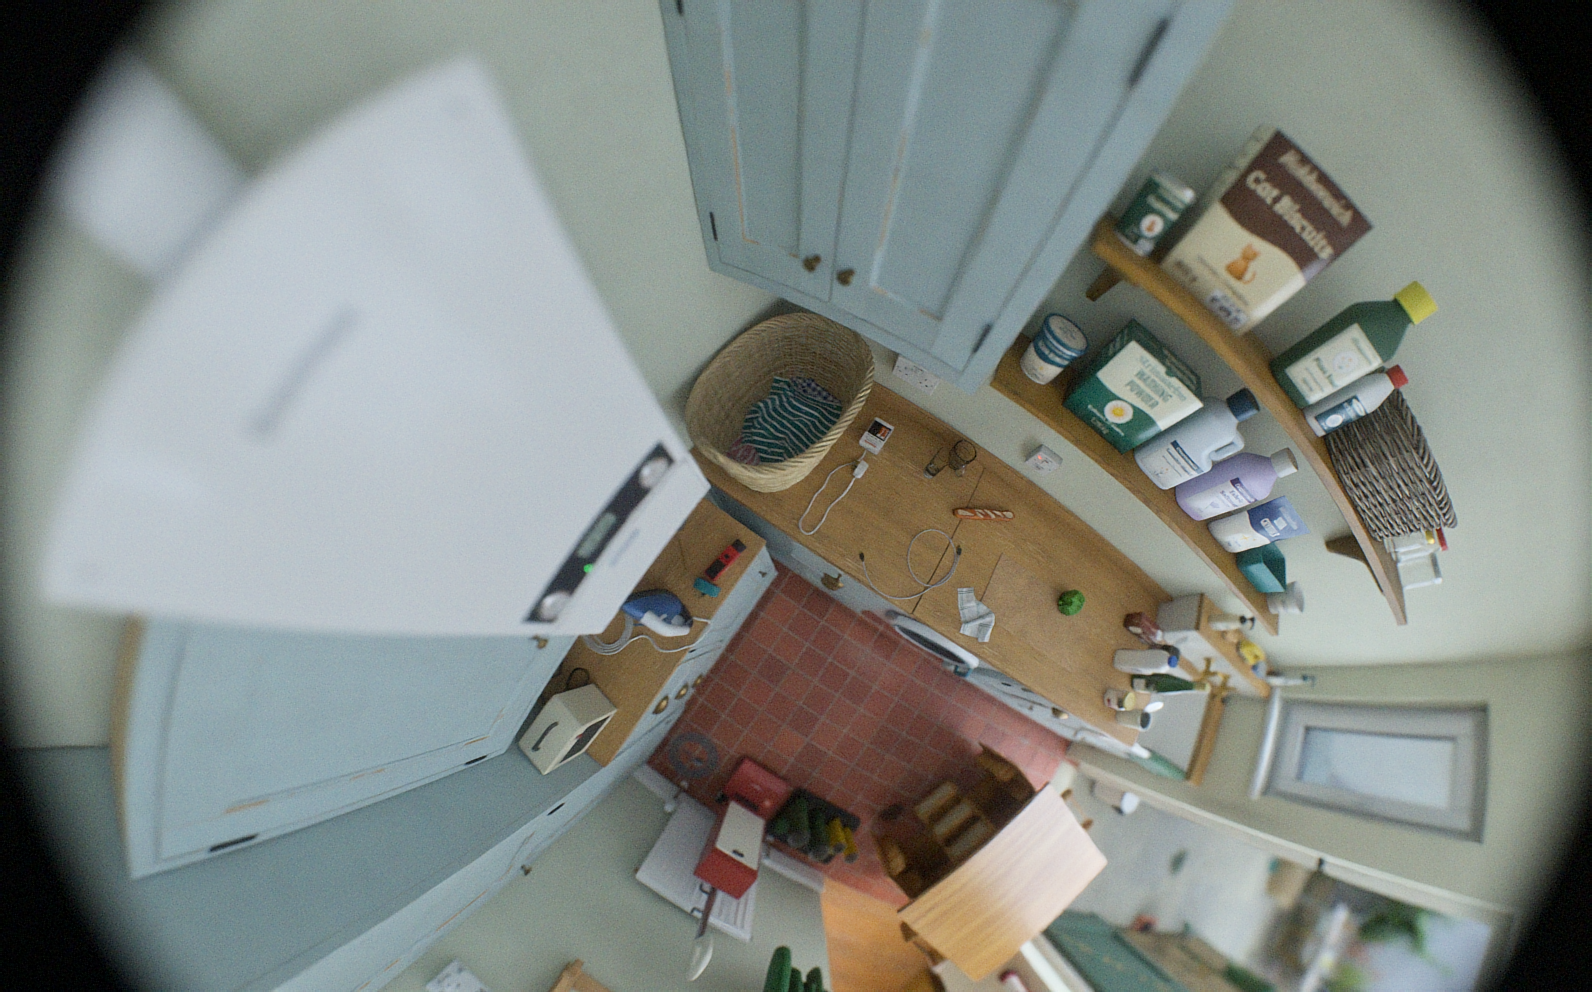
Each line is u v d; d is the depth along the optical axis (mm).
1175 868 1121
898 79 210
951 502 1068
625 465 421
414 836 238
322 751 152
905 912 802
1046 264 310
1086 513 966
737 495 1045
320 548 110
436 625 233
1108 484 814
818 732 1609
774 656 1734
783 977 487
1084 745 1461
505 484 260
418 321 125
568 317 229
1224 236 192
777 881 1134
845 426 832
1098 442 568
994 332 441
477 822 358
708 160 410
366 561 148
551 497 326
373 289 90
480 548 260
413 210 85
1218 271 227
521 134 208
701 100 309
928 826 1383
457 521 223
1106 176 188
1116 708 796
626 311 559
